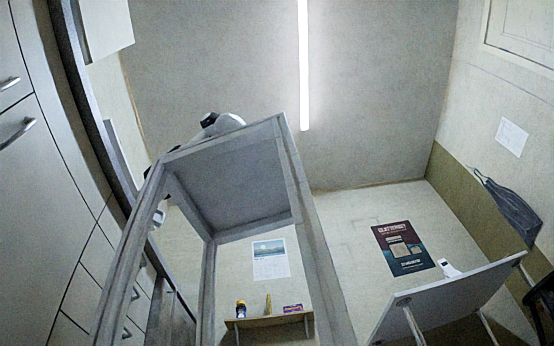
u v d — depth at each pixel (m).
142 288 0.898
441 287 1.190
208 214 0.925
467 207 2.307
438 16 1.994
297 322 1.775
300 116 2.453
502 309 1.608
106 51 1.184
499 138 1.812
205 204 0.898
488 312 1.620
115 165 0.768
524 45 1.373
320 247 0.373
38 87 0.462
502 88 1.689
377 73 2.283
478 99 1.990
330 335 0.272
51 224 0.489
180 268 2.197
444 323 1.600
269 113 2.400
